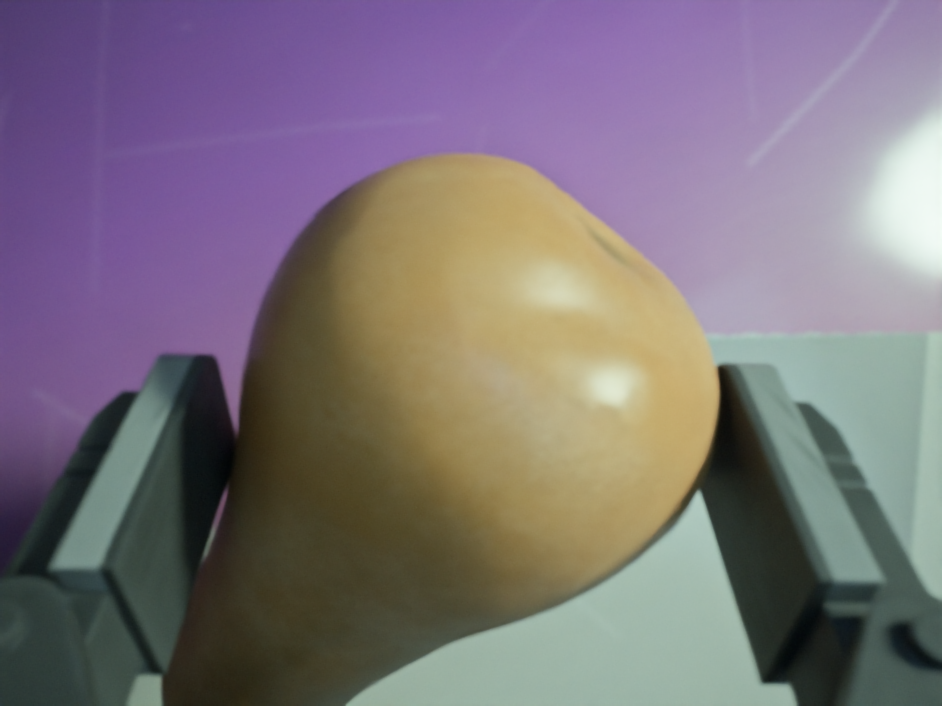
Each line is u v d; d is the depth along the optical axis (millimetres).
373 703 198
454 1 223
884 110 230
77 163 209
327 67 218
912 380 221
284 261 95
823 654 77
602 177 221
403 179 91
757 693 207
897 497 216
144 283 206
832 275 223
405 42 221
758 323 219
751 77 228
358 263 83
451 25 222
